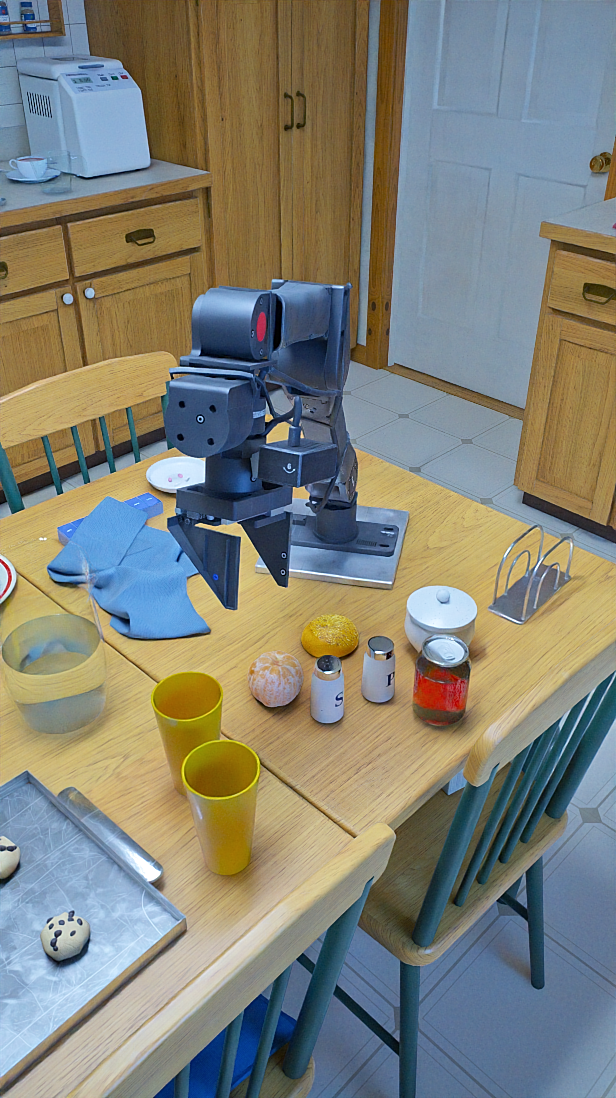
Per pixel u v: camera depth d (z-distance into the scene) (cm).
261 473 81.2
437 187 339.7
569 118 293.9
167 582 126.2
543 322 253.1
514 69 299.6
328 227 339.8
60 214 253.3
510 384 352.0
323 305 98.0
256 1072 88.9
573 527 282.4
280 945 67.6
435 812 132.9
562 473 266.9
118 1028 76.2
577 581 130.5
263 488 87.6
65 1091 72.0
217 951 82.1
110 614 123.3
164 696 94.3
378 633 120.3
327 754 102.2
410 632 113.8
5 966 80.6
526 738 90.7
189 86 277.5
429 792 99.1
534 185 311.9
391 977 158.7
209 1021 64.6
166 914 85.1
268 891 87.4
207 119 282.1
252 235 314.5
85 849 91.1
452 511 146.4
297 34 293.6
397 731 105.3
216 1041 102.0
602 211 246.3
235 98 286.5
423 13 314.7
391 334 380.9
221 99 283.6
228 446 78.1
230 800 80.9
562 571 132.5
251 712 107.8
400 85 326.8
